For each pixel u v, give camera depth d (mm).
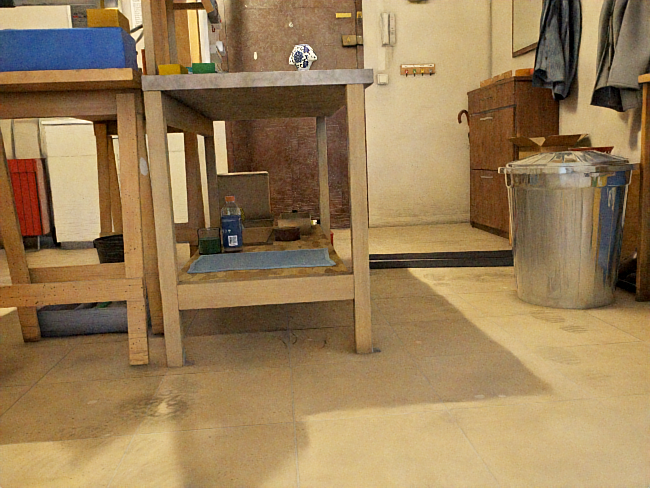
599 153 1971
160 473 1049
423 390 1364
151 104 1488
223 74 1491
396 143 4345
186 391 1419
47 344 1847
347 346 1702
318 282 1592
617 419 1179
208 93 1600
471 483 975
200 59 2899
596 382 1367
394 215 4421
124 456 1117
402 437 1143
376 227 4422
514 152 3361
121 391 1437
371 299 2243
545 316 1916
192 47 2861
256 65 4180
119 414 1305
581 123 3097
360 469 1033
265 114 2444
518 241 2079
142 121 1706
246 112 2299
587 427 1151
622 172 1904
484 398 1306
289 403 1324
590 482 963
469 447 1094
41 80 1455
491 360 1539
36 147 4129
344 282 1598
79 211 3873
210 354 1683
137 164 1619
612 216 1929
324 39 4198
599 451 1059
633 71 2400
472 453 1072
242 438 1167
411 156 4368
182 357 1590
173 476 1037
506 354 1579
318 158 2737
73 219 3877
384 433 1163
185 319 2071
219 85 1494
